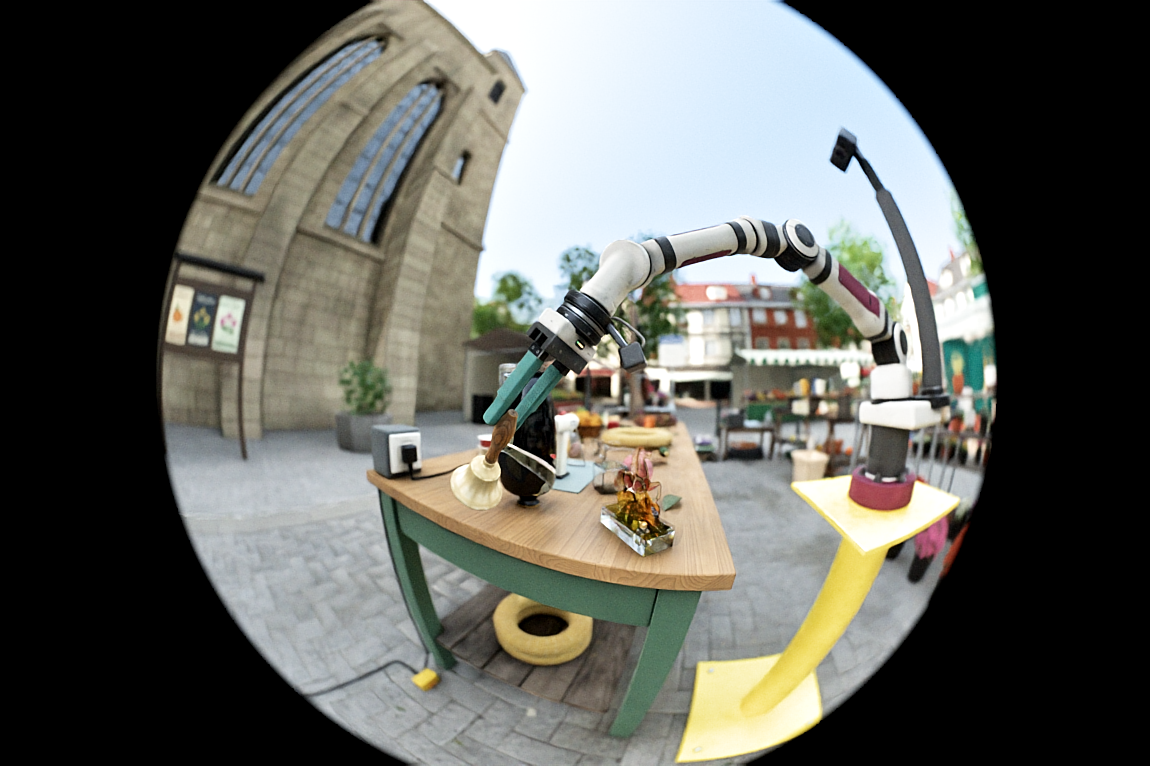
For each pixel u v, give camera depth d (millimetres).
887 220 158
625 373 3150
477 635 498
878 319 217
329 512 1174
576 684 344
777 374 9487
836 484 343
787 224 251
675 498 447
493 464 328
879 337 229
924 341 131
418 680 289
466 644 446
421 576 481
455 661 454
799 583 694
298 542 680
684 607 237
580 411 1371
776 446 3992
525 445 395
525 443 395
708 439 3668
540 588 323
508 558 347
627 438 942
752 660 368
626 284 287
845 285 237
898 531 99
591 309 273
